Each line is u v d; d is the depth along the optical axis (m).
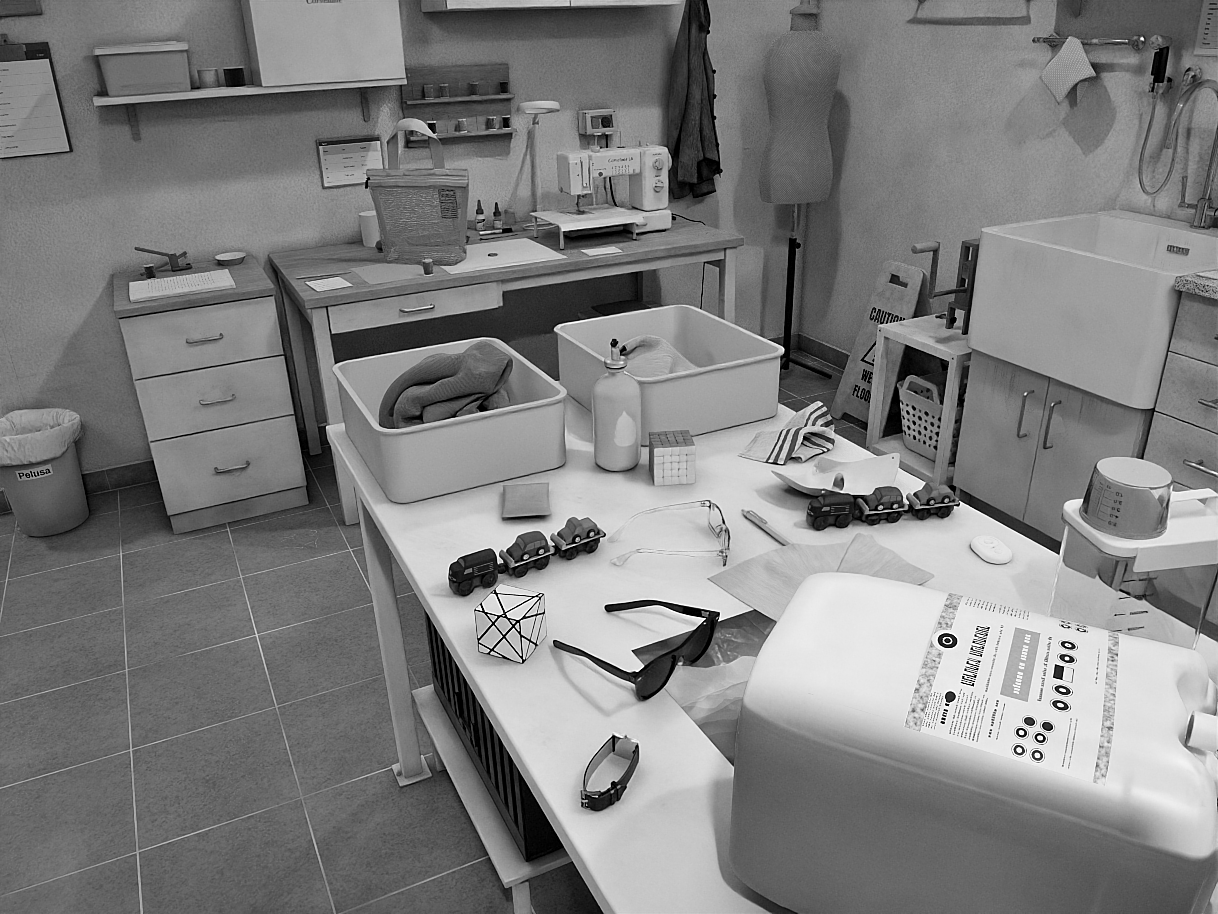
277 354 2.850
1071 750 0.551
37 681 2.267
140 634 2.444
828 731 0.604
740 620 1.081
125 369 3.116
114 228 2.942
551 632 1.070
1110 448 2.350
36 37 2.655
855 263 3.936
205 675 2.282
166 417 2.768
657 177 3.242
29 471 2.829
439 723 1.815
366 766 1.988
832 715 0.606
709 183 3.731
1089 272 2.263
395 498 1.361
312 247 3.249
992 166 3.191
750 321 4.240
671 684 0.979
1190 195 2.590
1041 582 1.134
